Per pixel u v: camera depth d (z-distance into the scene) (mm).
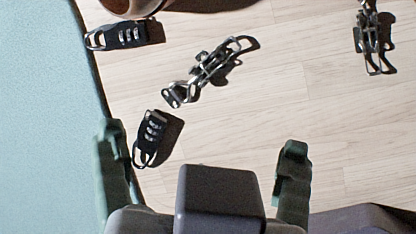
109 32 441
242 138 472
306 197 227
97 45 465
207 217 140
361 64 411
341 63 415
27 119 523
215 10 423
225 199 150
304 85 433
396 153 438
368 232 431
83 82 482
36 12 461
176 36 442
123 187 212
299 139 458
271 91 443
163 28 442
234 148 479
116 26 437
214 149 485
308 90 434
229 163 488
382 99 419
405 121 422
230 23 425
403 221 464
